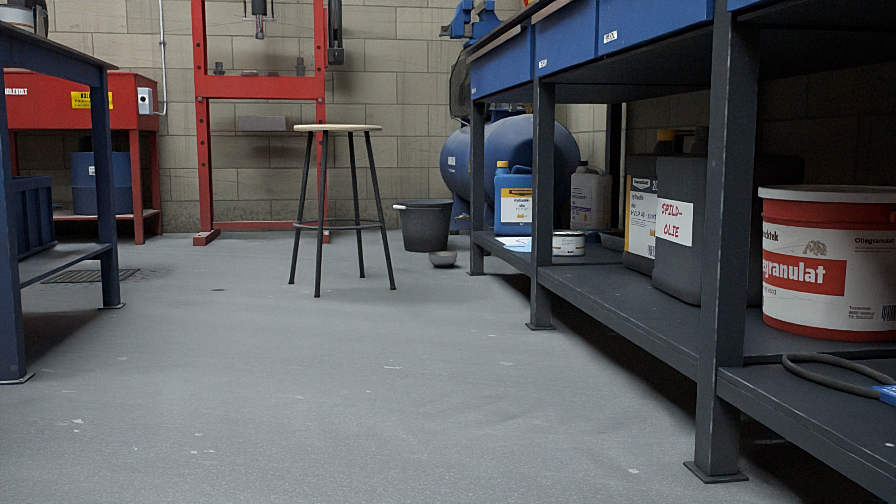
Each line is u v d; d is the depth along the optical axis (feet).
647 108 9.587
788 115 6.667
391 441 4.356
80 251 7.282
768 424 3.328
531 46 6.882
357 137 15.505
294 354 6.202
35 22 7.281
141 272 10.324
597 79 6.469
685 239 5.250
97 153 7.764
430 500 3.625
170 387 5.343
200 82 13.453
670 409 4.890
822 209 4.204
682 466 4.011
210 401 5.047
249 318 7.520
